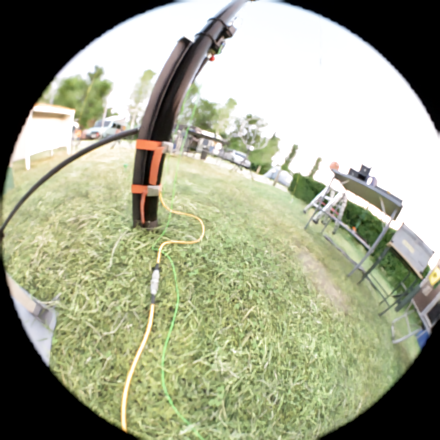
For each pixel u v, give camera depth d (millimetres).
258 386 116
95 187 457
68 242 175
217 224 623
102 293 165
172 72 138
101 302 148
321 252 832
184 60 121
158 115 212
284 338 236
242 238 610
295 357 183
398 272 882
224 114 13922
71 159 123
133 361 94
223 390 96
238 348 197
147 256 323
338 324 285
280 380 125
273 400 81
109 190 507
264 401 81
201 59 136
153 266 306
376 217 1616
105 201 415
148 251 339
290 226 1028
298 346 207
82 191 381
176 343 167
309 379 117
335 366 132
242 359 174
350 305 393
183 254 387
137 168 274
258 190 2083
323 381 97
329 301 398
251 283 390
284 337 232
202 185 1127
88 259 198
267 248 584
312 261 660
